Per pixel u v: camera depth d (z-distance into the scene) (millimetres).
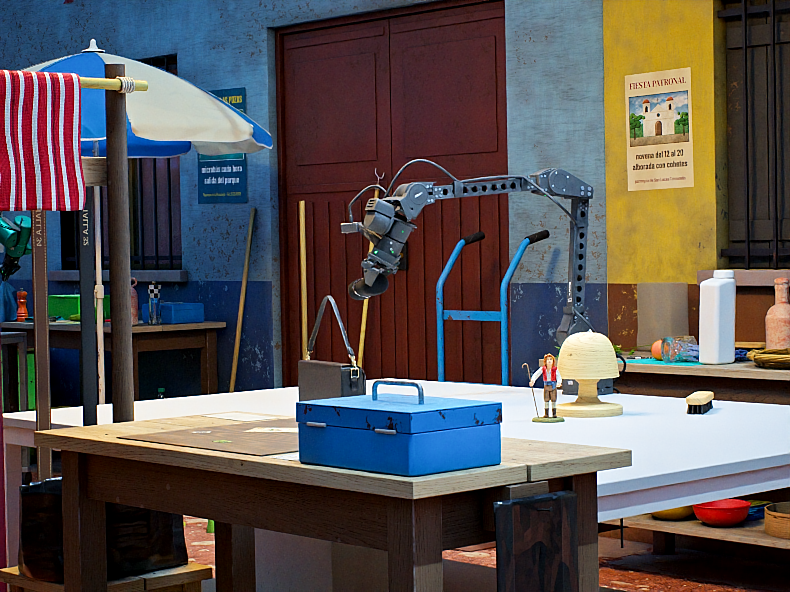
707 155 6073
